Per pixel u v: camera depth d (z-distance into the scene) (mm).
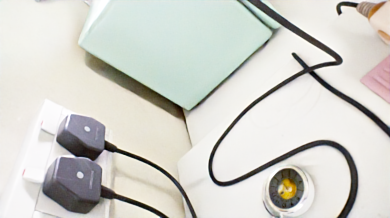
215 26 474
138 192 383
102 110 455
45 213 247
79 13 645
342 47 331
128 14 447
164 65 508
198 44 490
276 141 337
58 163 263
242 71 530
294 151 307
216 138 419
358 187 250
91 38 464
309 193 270
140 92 577
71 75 465
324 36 358
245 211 324
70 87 442
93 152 308
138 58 494
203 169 408
